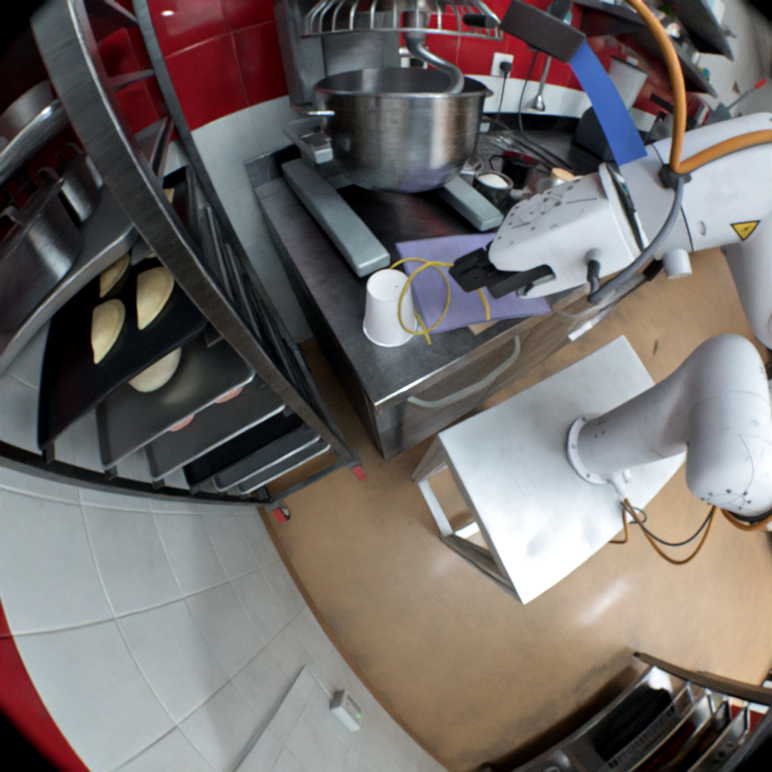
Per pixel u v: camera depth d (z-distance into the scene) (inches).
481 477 16.22
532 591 13.33
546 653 32.47
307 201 20.00
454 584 38.82
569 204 6.03
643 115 36.46
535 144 29.93
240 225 27.68
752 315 3.86
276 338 33.34
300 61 11.99
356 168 14.15
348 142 12.63
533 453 16.74
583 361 19.38
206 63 11.60
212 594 19.38
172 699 7.55
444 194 21.20
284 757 9.33
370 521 42.99
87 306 11.61
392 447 33.46
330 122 12.05
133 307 11.30
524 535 14.76
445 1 6.61
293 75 13.31
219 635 16.29
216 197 21.14
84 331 10.84
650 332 58.66
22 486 7.03
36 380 10.74
